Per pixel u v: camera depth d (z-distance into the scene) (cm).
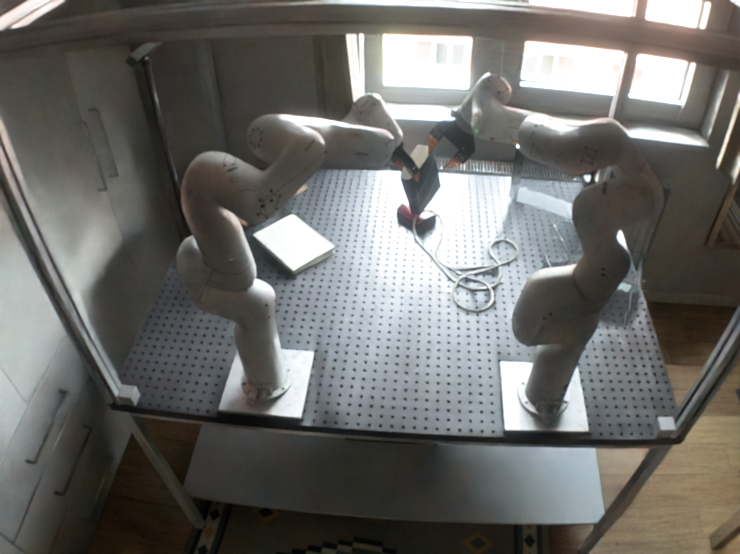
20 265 139.5
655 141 204.4
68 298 107.2
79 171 165.0
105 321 188.4
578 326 106.6
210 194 91.4
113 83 178.2
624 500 146.2
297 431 130.5
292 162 90.0
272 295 113.8
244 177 88.0
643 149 211.4
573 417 125.0
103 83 171.9
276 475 179.4
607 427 124.1
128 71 187.1
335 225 178.3
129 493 195.8
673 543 178.1
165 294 156.8
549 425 123.8
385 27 64.2
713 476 196.1
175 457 208.0
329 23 64.4
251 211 87.9
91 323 179.2
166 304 153.9
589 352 140.4
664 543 178.5
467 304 153.1
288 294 156.4
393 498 173.6
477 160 220.6
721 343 101.4
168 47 200.8
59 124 150.9
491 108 109.5
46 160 146.9
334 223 179.0
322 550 182.2
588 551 174.8
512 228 177.1
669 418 120.8
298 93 211.5
